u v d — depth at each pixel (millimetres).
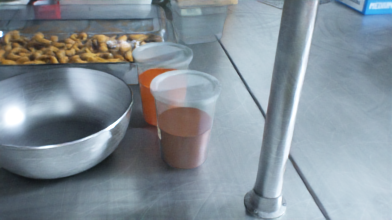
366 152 733
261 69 1044
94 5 1320
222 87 947
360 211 600
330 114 850
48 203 597
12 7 1182
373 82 994
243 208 599
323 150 735
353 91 947
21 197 607
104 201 604
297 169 689
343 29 1349
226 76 1001
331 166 694
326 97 917
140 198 612
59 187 628
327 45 1212
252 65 1065
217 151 723
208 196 620
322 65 1078
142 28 1163
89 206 594
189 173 667
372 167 695
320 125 810
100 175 656
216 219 578
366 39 1268
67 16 1337
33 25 1122
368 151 736
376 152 734
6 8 1177
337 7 1587
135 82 933
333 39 1260
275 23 1386
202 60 1085
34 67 869
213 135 768
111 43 1097
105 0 1314
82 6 1318
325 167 691
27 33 1127
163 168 677
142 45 1078
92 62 875
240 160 702
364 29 1355
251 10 1517
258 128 794
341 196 628
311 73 1030
